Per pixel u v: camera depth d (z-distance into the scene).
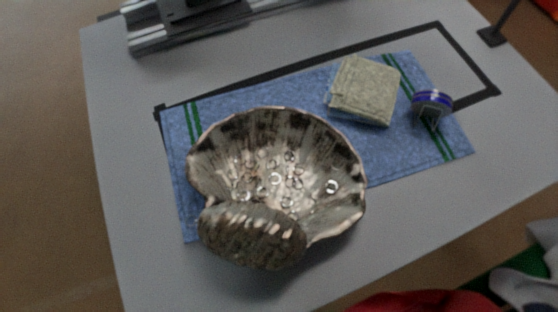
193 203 0.582
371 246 0.550
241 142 0.609
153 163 0.623
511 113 0.674
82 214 1.397
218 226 0.459
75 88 1.725
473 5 2.038
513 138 0.645
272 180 0.585
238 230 0.452
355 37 0.773
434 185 0.599
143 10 0.790
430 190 0.595
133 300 0.510
